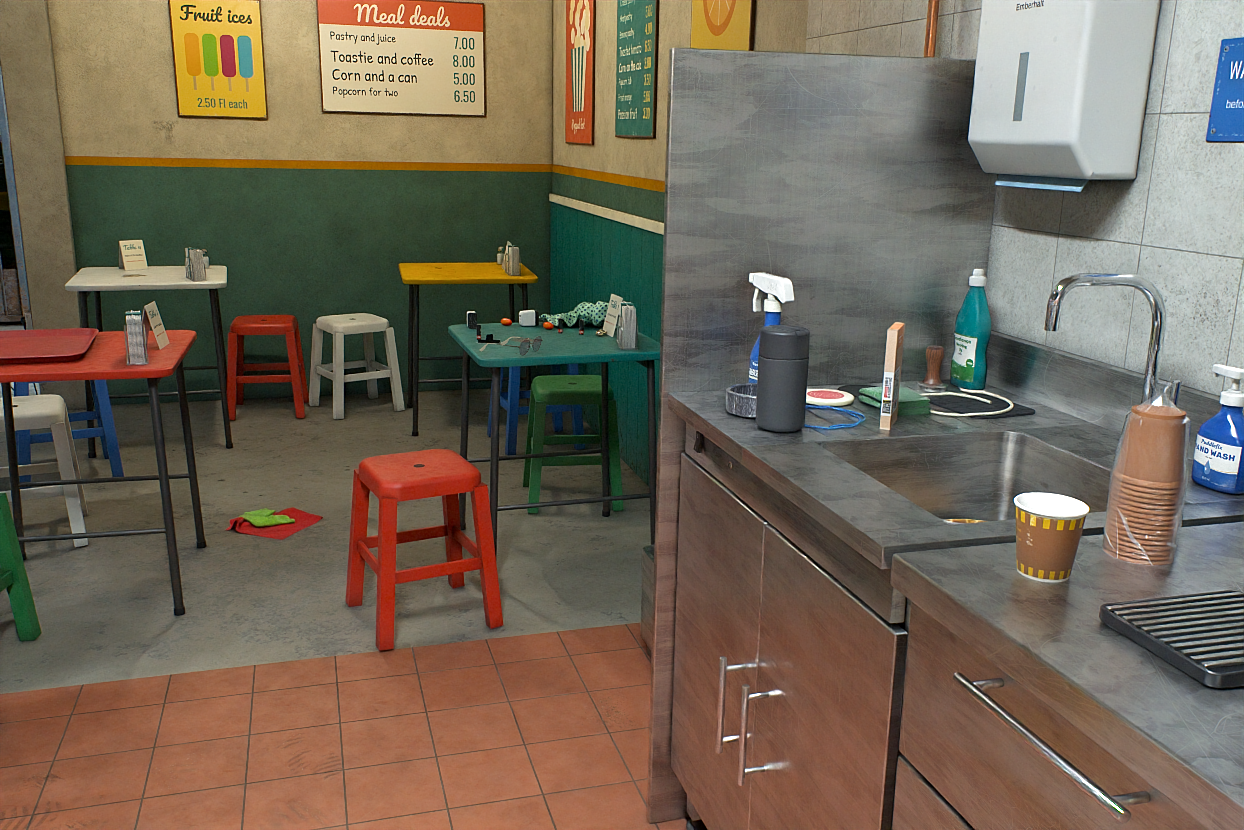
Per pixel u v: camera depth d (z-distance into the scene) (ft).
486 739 8.296
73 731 8.326
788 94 6.371
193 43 16.879
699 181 6.347
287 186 17.773
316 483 14.139
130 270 15.925
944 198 6.814
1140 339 5.784
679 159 6.283
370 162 18.038
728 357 6.667
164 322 17.754
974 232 6.931
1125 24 5.503
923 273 6.900
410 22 17.661
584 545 12.205
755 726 5.759
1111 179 5.933
